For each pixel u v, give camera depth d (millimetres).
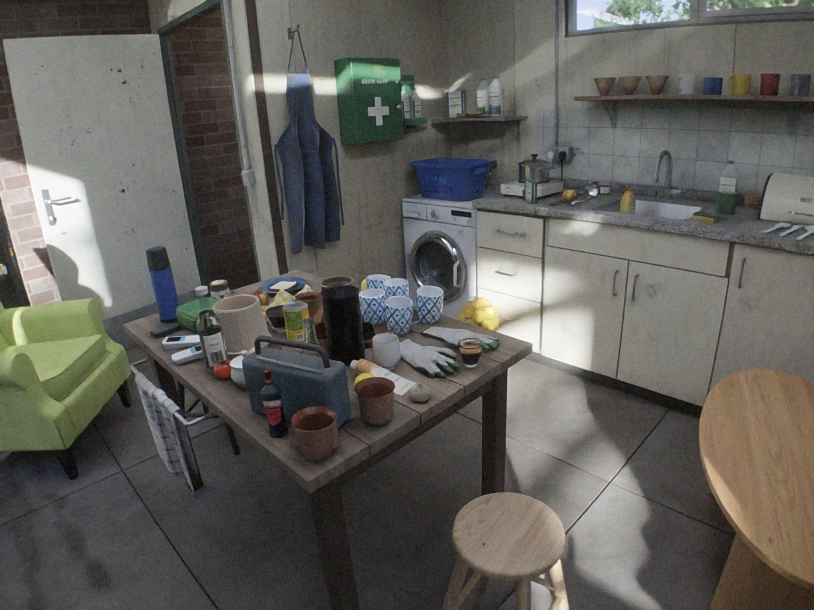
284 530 1772
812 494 1173
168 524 1804
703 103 2316
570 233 2380
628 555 1567
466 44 3177
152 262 1644
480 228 2760
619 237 2209
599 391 2525
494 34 3013
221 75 3560
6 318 2352
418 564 1604
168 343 1508
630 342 2317
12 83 2465
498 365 1325
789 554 1015
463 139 3418
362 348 1370
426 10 3086
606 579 1490
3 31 2526
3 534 1720
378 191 3150
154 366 1770
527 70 2937
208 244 3796
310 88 2569
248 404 1204
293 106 2550
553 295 2551
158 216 3297
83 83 2756
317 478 953
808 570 965
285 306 1532
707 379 2096
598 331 2424
